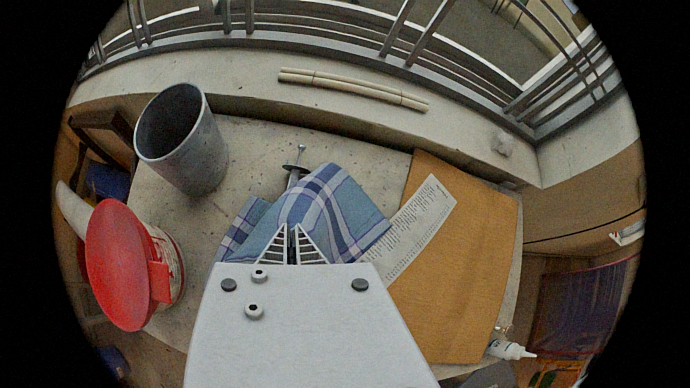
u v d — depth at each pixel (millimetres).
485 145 321
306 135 289
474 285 286
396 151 312
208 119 171
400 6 1762
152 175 227
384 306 72
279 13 293
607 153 161
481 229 310
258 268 79
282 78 261
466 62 344
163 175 165
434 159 319
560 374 1043
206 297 62
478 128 327
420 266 275
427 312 262
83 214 216
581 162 236
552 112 302
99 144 426
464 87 319
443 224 297
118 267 106
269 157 272
